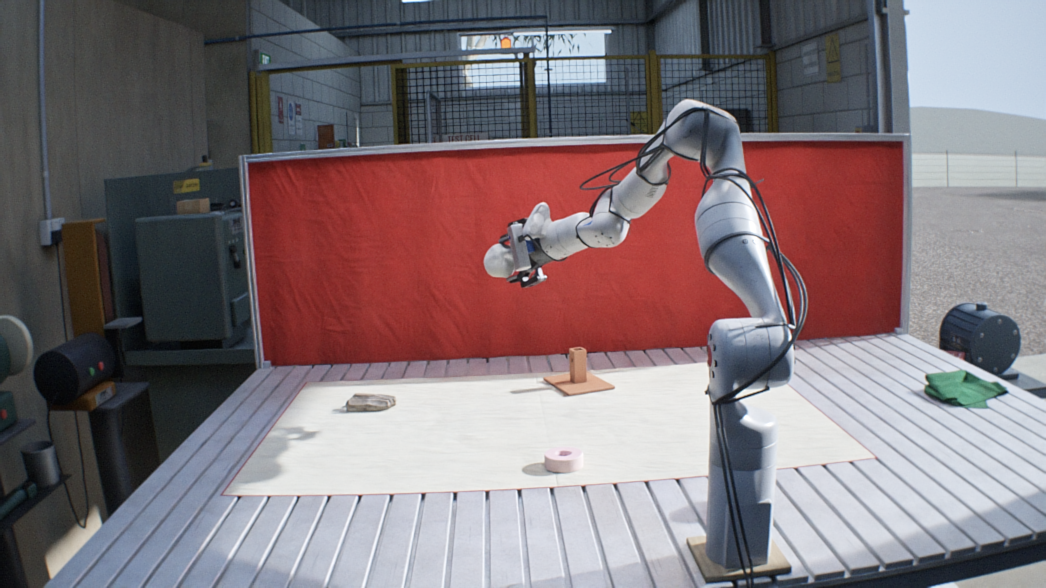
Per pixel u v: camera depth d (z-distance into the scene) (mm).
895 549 1065
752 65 6463
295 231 2229
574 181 2240
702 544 1126
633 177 1428
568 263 2276
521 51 5773
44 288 2375
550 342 2301
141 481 3014
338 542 1199
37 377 1937
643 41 10644
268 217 2220
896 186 2274
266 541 1198
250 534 1221
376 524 1262
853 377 1922
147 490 1385
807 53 5196
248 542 1193
